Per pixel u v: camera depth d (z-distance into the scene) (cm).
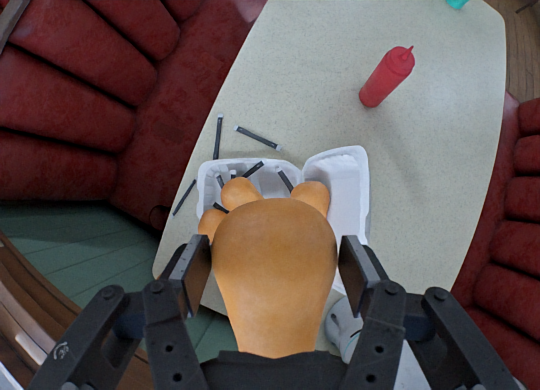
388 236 49.2
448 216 48.5
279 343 9.5
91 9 43.4
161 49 75.0
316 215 11.6
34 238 43.4
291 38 49.5
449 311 6.5
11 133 38.0
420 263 48.9
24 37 29.1
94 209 80.9
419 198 48.8
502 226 72.2
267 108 49.9
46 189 52.0
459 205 48.3
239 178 42.7
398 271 49.1
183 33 79.9
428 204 48.7
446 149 48.3
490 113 47.5
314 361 5.6
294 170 46.3
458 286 76.6
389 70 33.6
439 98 48.2
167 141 80.3
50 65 43.7
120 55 58.9
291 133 49.7
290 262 9.9
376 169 49.1
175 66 80.0
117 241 67.9
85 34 44.2
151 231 89.9
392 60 31.9
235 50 79.0
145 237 81.7
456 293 76.7
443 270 48.6
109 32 51.8
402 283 49.1
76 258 47.9
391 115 48.8
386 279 9.0
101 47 51.2
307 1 49.1
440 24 47.7
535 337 40.6
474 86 47.6
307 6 49.2
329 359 5.6
